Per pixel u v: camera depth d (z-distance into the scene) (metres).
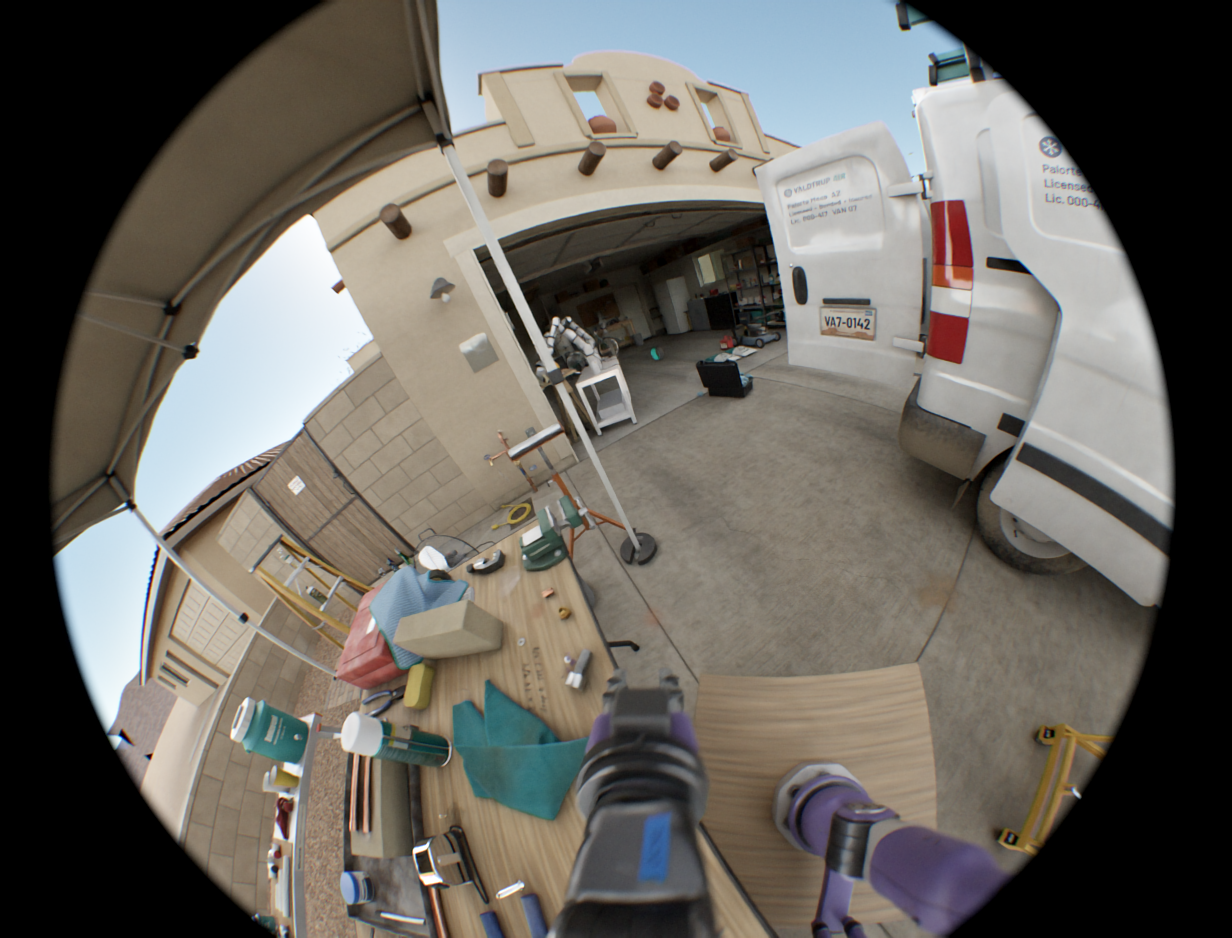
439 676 0.403
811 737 0.250
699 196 1.622
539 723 0.281
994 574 0.387
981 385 0.353
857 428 1.420
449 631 0.362
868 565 0.802
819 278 0.840
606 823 0.051
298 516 1.499
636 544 1.366
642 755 0.080
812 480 1.289
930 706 0.309
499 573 0.604
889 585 0.691
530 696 0.337
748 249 3.812
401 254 1.115
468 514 2.293
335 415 1.386
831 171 0.419
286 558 0.953
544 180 1.210
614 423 2.982
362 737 0.163
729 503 1.431
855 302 0.749
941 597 0.516
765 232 3.240
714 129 1.216
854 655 0.598
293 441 1.277
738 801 0.216
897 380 0.764
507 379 1.917
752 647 0.811
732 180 1.588
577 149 1.106
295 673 1.199
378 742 0.178
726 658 0.822
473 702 0.344
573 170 1.225
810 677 0.330
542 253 2.350
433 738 0.261
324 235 0.732
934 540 0.674
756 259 3.535
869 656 0.563
